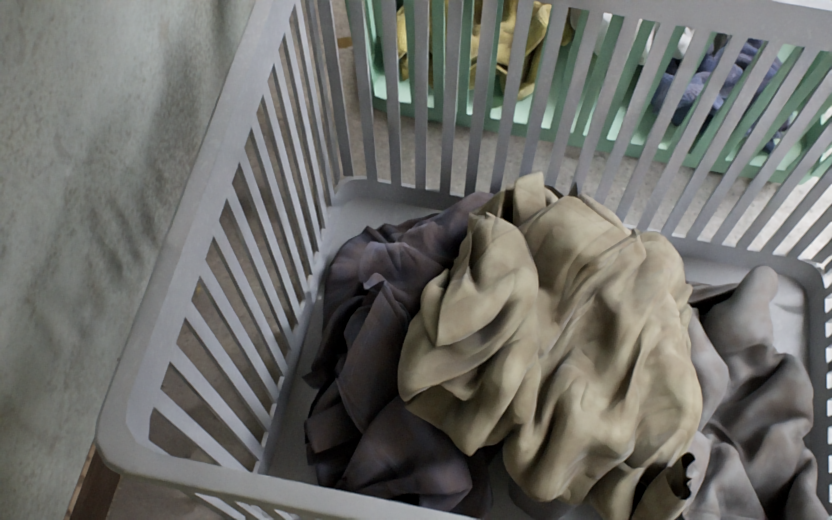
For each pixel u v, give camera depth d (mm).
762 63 559
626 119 624
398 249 627
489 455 631
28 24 411
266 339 596
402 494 618
